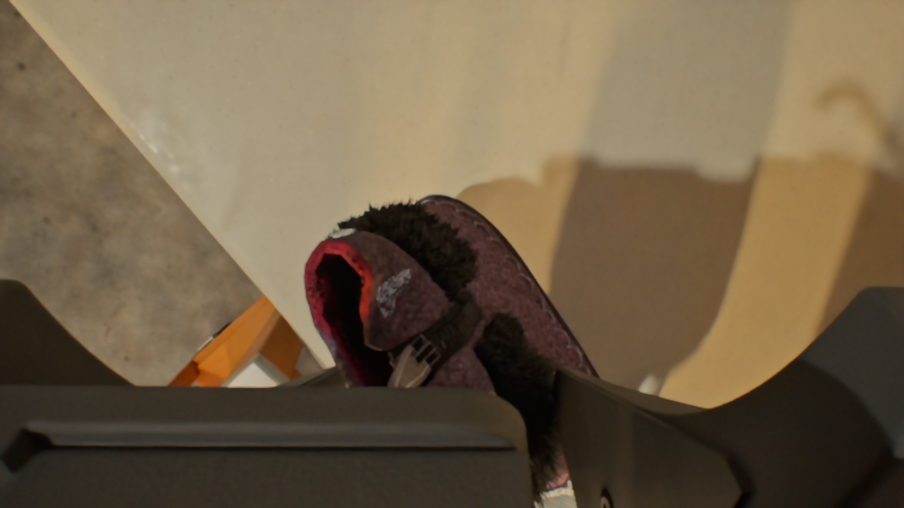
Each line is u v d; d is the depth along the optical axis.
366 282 0.125
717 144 0.272
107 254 1.055
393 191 0.247
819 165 0.284
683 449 0.074
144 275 1.074
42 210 1.021
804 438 0.051
